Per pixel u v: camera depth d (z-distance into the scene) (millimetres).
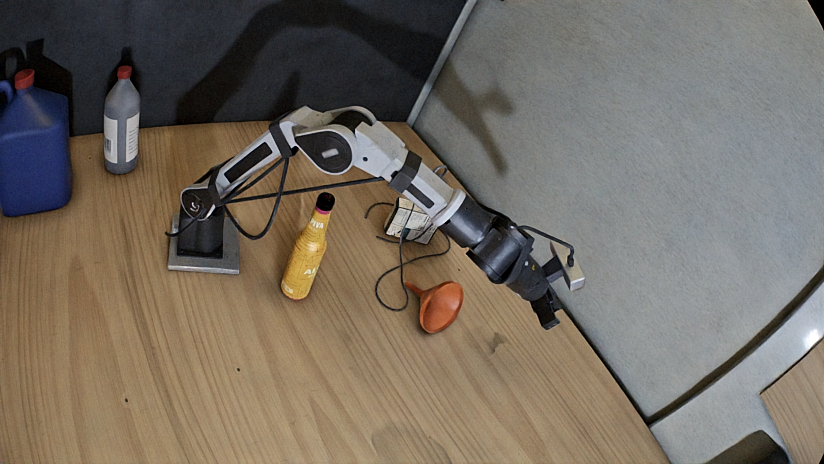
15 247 540
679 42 730
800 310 552
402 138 1347
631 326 954
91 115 782
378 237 970
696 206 784
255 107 1073
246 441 547
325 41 1028
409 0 1048
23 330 464
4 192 521
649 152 860
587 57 936
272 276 781
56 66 628
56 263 575
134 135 746
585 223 1032
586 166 1004
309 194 984
